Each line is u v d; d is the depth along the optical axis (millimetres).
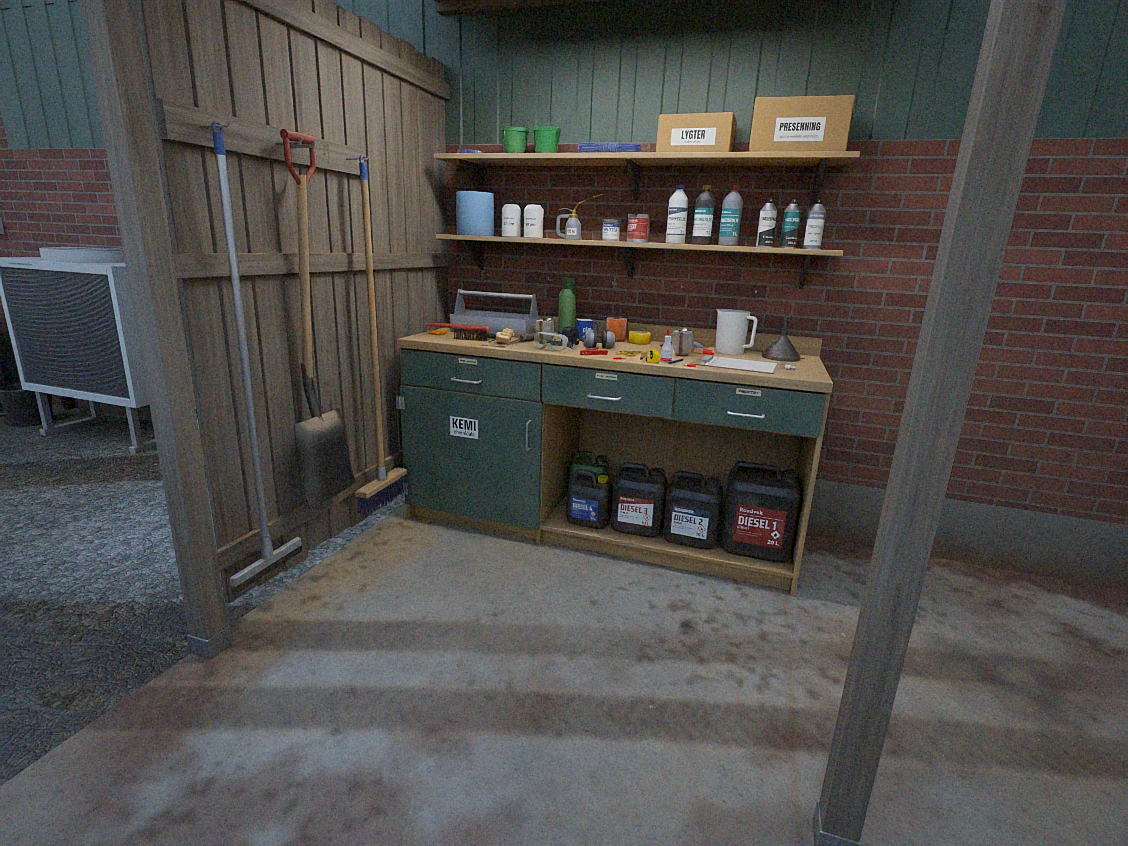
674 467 2974
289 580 2325
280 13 1869
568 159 2559
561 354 2401
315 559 2483
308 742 1590
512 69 2748
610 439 3045
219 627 1904
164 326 1597
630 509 2557
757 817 1433
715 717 1734
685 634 2101
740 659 1985
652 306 2829
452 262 3100
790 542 2382
